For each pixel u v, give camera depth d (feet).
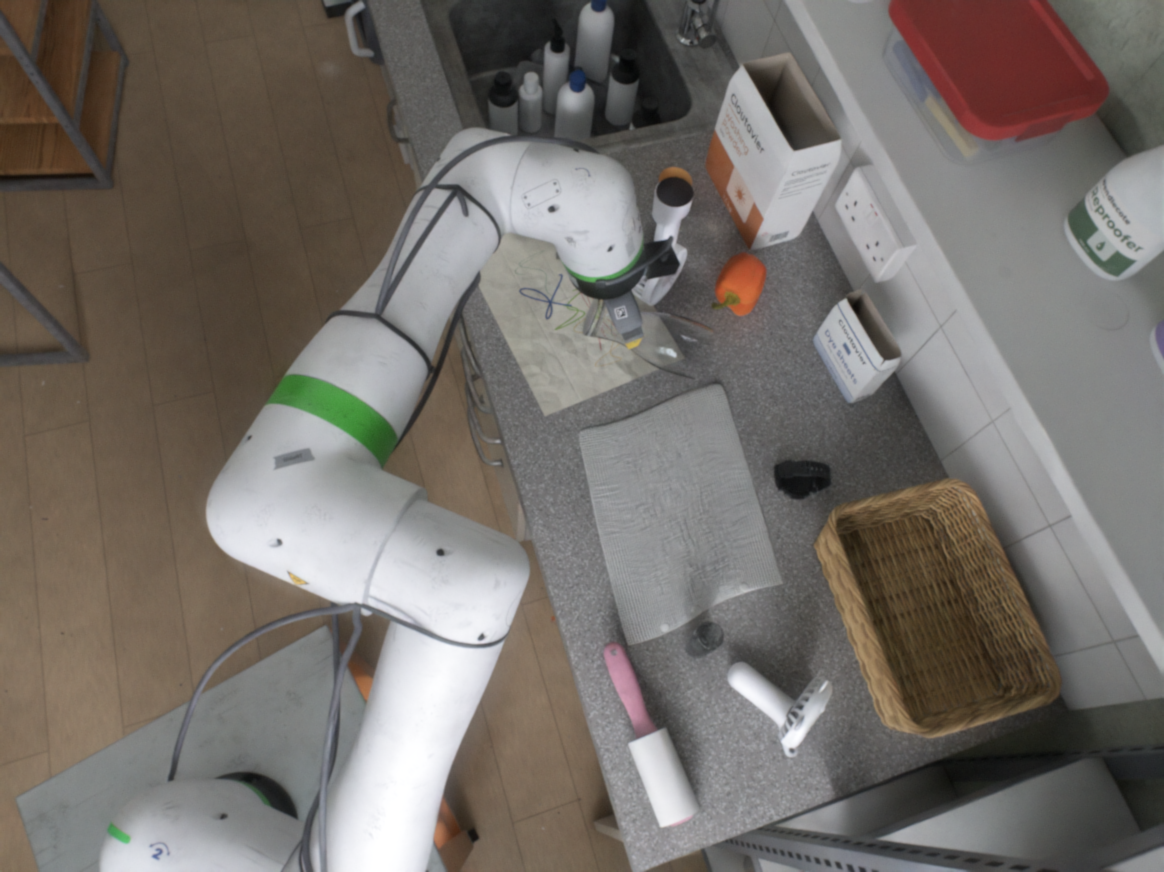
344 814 2.588
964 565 3.853
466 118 4.797
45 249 7.608
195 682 6.262
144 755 3.571
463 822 6.030
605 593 3.791
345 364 2.572
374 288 2.763
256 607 6.509
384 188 8.164
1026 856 3.349
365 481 2.450
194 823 2.784
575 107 5.012
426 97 4.852
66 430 6.953
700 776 3.517
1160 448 2.357
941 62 2.569
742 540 3.940
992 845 3.355
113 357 7.243
